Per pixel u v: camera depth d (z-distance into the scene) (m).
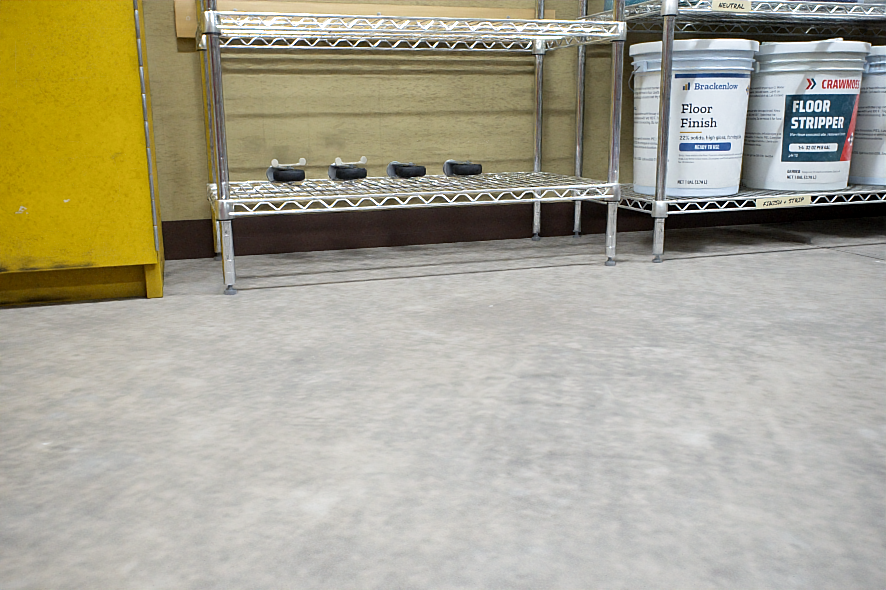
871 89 2.194
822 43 1.985
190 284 1.755
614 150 1.850
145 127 1.533
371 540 0.695
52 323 1.437
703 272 1.824
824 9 2.058
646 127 2.016
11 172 1.483
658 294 1.611
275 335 1.343
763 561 0.656
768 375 1.114
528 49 2.203
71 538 0.704
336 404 1.021
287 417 0.979
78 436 0.928
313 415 0.985
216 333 1.359
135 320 1.451
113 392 1.074
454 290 1.667
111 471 0.836
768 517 0.727
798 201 2.022
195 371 1.159
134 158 1.543
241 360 1.208
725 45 1.885
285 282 1.765
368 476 0.818
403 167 2.009
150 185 1.557
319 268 1.921
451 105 2.199
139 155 1.544
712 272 1.823
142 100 1.523
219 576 0.643
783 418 0.959
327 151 2.121
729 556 0.664
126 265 1.579
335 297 1.616
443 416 0.977
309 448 0.888
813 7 2.026
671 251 2.099
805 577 0.633
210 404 1.026
